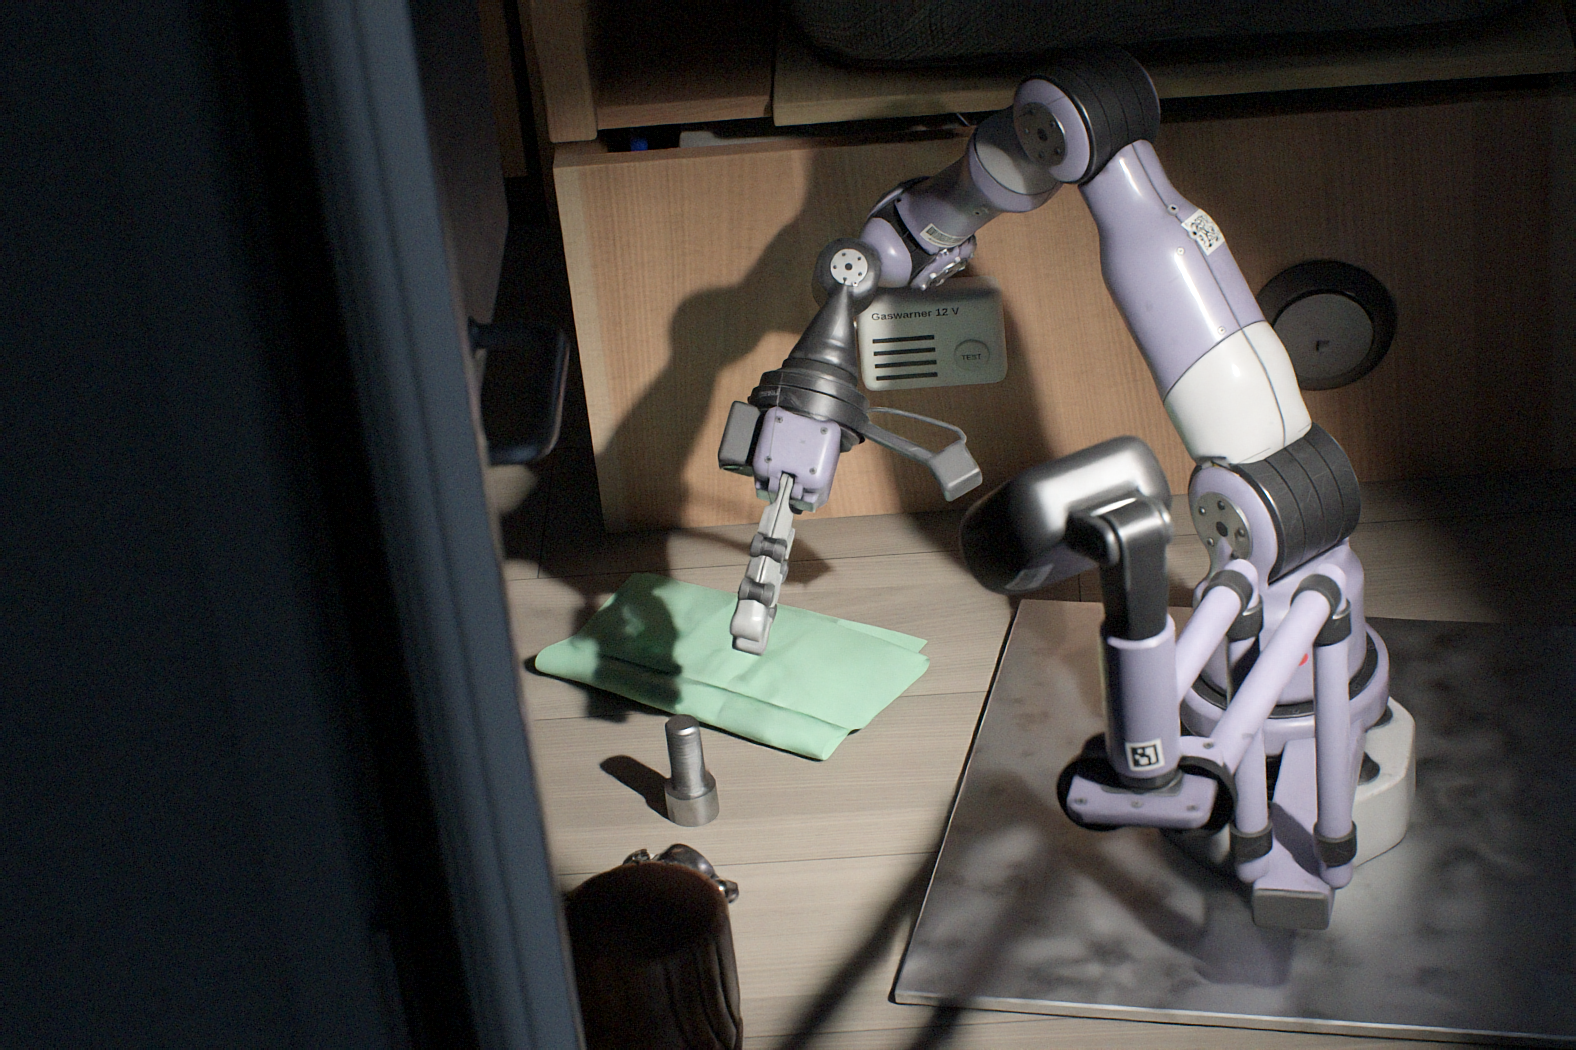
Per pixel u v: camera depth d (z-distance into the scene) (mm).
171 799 1209
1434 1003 2209
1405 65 2482
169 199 1092
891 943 2312
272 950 1240
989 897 2321
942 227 2357
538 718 2522
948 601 2583
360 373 1168
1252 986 2236
